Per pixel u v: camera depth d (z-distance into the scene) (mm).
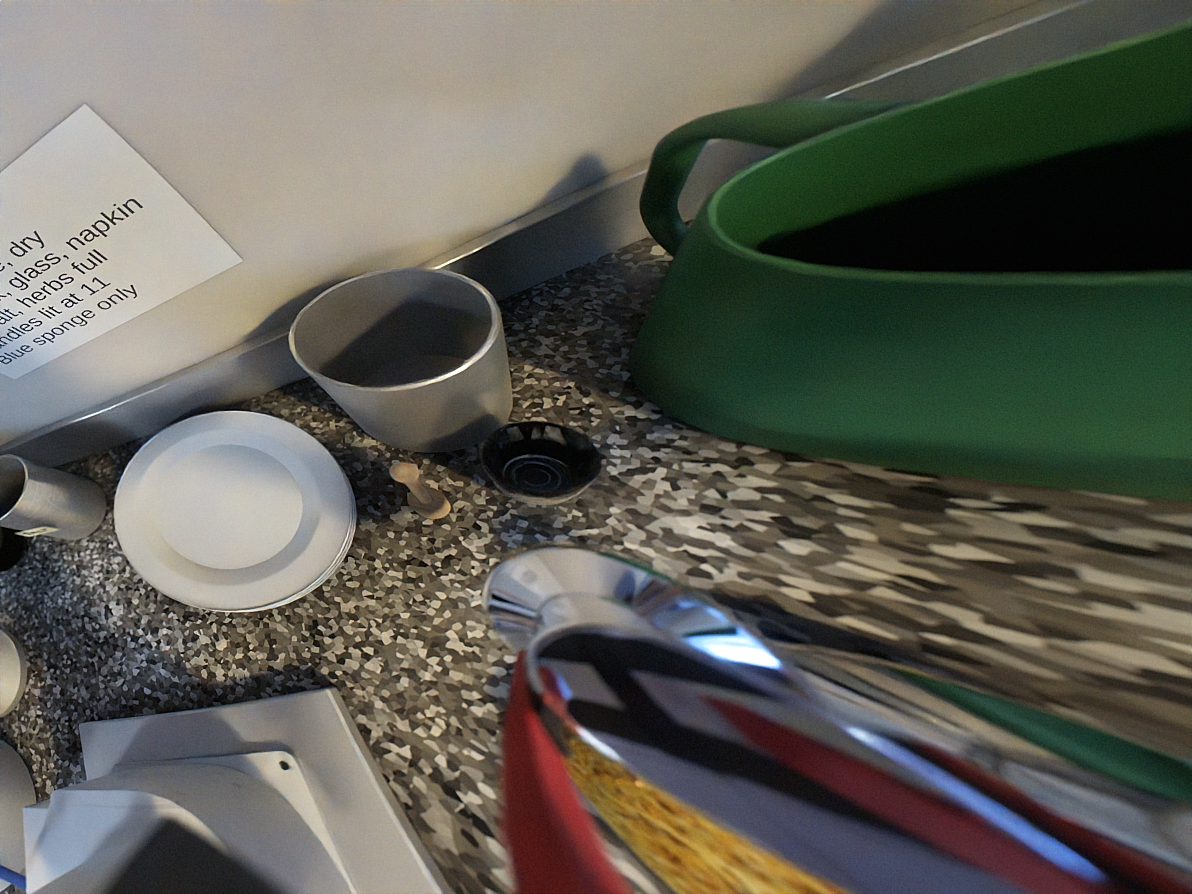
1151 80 107
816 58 157
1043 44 156
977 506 131
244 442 334
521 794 60
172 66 170
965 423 114
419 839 151
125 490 376
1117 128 115
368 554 244
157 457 378
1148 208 128
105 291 280
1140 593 120
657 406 184
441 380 174
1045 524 127
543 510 196
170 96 181
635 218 213
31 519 359
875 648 126
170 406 389
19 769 277
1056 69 105
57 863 166
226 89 178
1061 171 123
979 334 95
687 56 154
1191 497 120
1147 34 102
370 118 185
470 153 197
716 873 112
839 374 114
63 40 162
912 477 137
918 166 123
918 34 155
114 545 378
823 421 130
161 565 308
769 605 136
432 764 162
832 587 133
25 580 420
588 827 62
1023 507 129
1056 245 138
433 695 178
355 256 257
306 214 232
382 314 261
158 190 219
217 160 207
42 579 407
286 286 279
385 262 261
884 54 159
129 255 255
